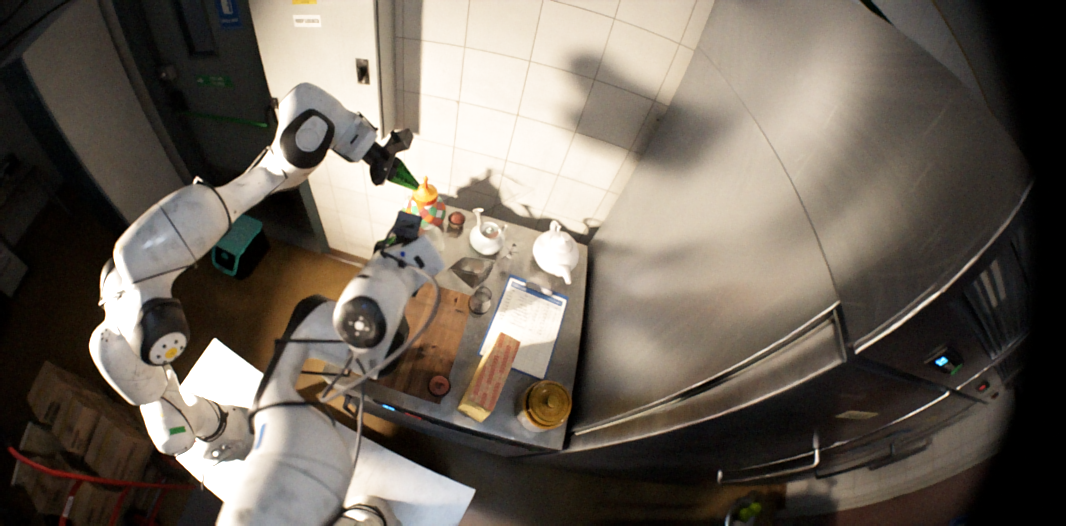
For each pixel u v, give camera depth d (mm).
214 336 1865
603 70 842
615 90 874
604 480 1453
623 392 678
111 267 414
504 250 1240
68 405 1033
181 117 1741
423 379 959
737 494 1254
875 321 137
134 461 1162
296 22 868
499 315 1083
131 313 382
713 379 401
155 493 1238
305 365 1815
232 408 859
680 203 657
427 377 963
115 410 1352
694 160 618
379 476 818
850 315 175
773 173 352
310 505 238
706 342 447
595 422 756
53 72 895
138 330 375
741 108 445
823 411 255
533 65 913
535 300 1118
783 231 318
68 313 1799
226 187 554
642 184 908
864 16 119
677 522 1236
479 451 1580
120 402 1512
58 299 1851
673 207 688
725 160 494
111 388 1551
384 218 1754
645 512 1310
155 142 1754
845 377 184
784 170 326
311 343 476
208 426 693
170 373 604
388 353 472
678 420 446
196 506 1251
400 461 846
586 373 944
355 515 580
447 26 899
